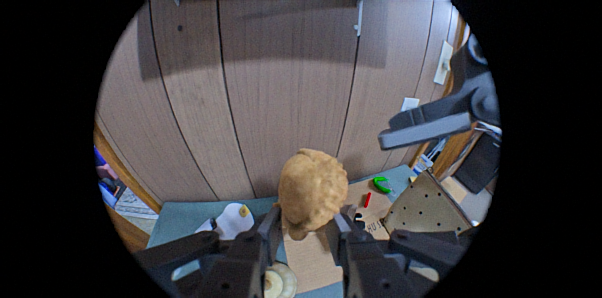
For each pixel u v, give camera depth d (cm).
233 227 24.3
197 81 15.2
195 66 14.0
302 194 5.9
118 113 12.4
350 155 30.7
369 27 15.7
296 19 13.9
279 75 17.8
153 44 10.3
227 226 24.4
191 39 12.0
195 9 10.0
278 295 11.7
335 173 6.4
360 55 18.2
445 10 13.7
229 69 15.6
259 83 17.7
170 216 23.0
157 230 19.0
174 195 25.7
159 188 23.4
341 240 5.1
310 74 18.6
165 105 15.2
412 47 18.5
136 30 8.2
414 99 25.6
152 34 9.5
